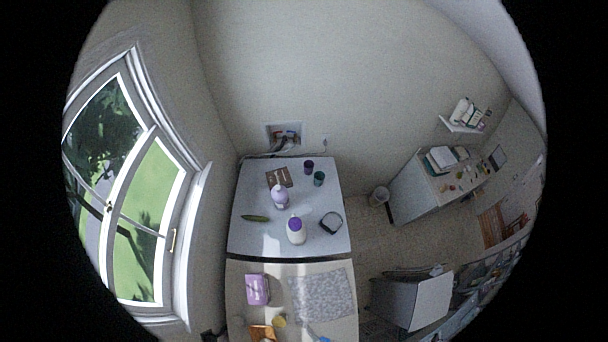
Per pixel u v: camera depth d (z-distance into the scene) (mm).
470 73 540
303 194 880
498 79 436
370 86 731
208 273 451
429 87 702
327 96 779
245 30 487
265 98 766
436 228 1368
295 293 475
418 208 1095
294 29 510
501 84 452
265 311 388
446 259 974
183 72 440
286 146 1062
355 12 443
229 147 968
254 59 598
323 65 646
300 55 604
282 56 602
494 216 1006
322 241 681
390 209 1596
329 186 921
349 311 383
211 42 494
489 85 540
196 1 313
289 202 794
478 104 736
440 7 267
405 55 573
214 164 752
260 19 459
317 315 381
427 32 443
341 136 1018
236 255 821
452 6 181
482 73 492
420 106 822
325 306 420
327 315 378
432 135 1057
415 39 493
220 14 403
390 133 1017
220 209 756
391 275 973
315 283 518
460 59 493
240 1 378
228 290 443
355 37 535
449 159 912
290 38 540
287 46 568
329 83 720
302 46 572
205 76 618
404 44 528
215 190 733
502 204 1053
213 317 277
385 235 1452
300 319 363
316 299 452
